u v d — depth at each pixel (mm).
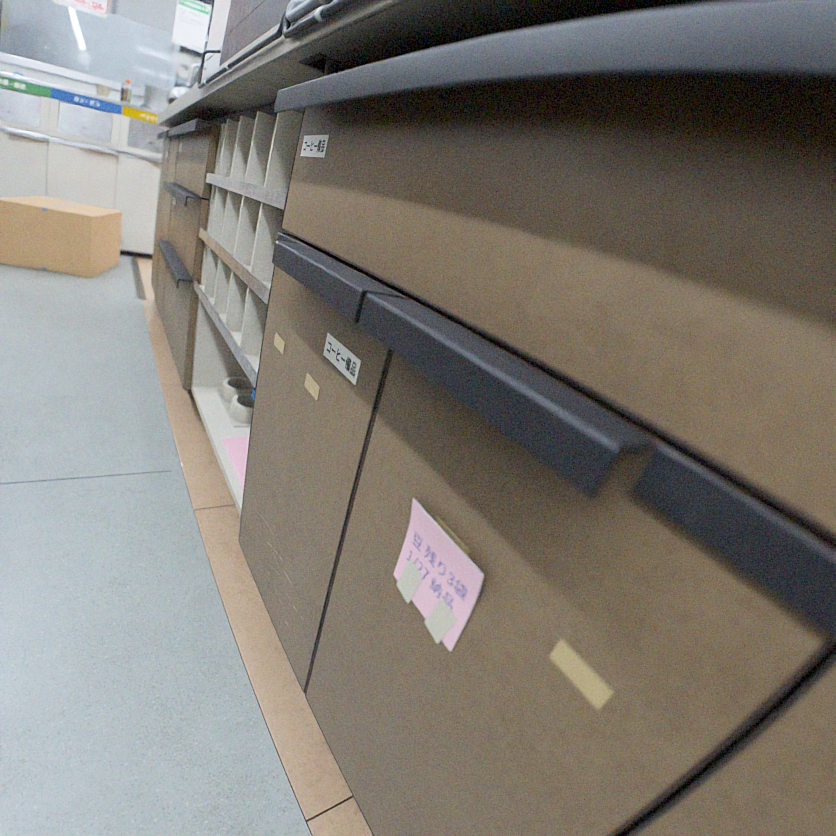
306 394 449
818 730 125
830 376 125
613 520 190
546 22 221
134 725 472
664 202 165
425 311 281
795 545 131
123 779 417
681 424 165
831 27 91
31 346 1210
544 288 215
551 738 217
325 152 405
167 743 468
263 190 561
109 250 2154
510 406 192
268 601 589
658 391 172
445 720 288
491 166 238
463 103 252
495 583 248
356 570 379
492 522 249
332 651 429
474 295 254
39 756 402
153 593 648
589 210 192
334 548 412
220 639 619
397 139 309
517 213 225
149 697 508
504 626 243
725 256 148
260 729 521
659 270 169
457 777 280
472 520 262
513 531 237
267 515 568
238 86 602
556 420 173
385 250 325
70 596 589
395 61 251
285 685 588
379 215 331
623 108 174
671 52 126
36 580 589
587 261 195
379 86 266
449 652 283
